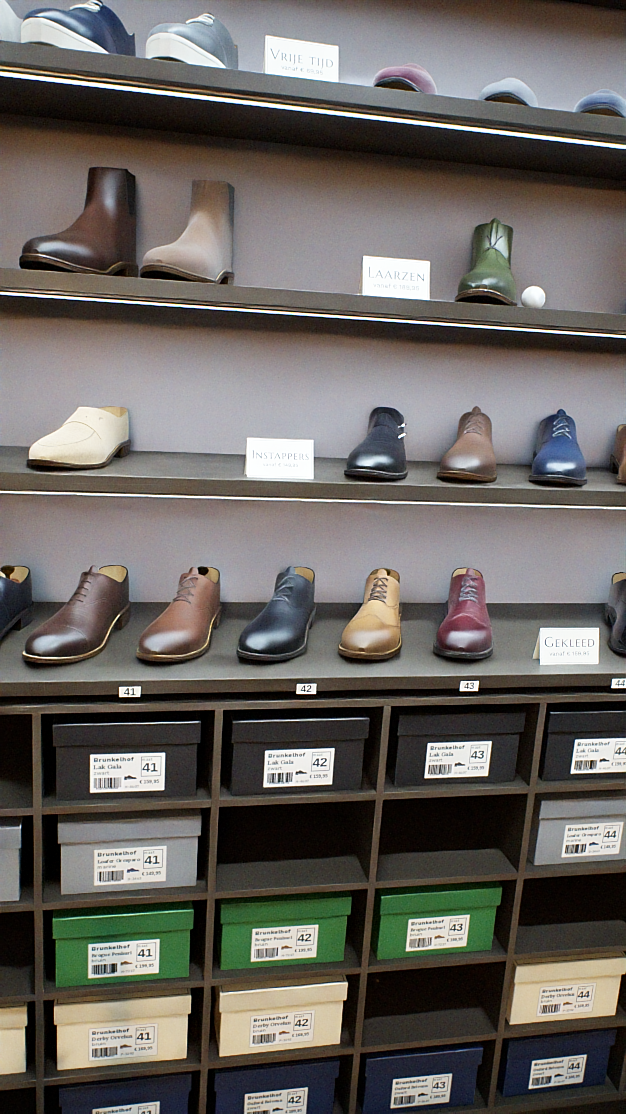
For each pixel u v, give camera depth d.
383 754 1.418
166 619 1.420
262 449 1.394
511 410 1.747
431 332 1.679
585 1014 1.648
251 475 1.390
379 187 1.597
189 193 1.538
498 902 1.546
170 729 1.349
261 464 1.394
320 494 1.389
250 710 1.408
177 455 1.588
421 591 1.802
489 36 1.573
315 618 1.660
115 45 1.319
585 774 1.522
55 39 1.187
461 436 1.548
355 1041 1.542
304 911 1.477
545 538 1.827
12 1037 1.432
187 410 1.625
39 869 1.350
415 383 1.696
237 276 1.586
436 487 1.423
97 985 1.428
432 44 1.557
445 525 1.778
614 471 1.721
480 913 1.549
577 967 1.613
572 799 1.528
